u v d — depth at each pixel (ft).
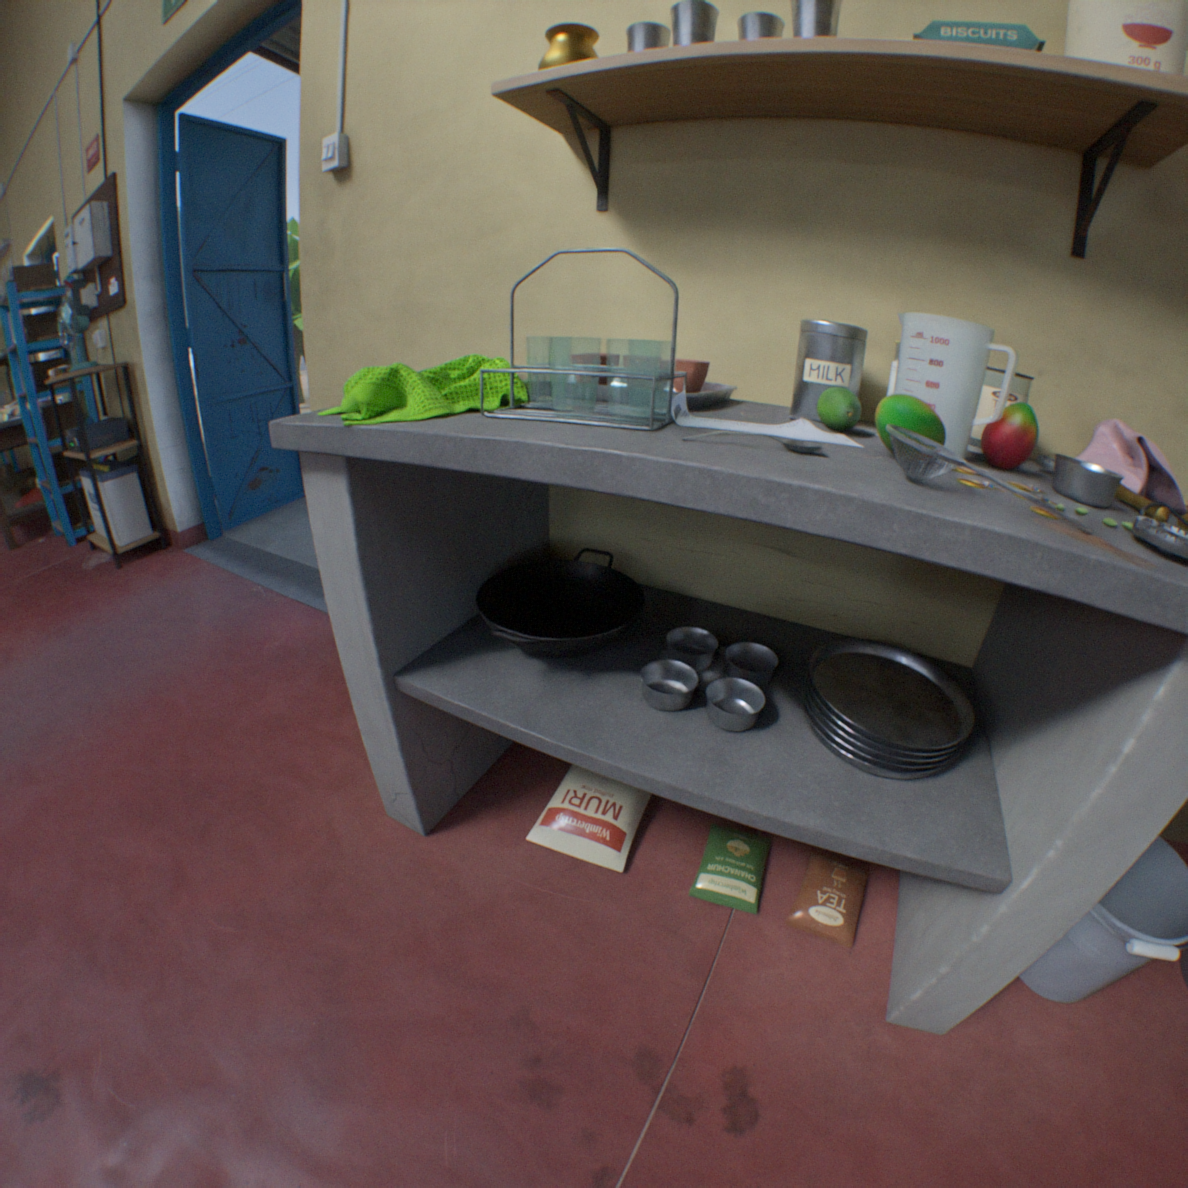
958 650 2.852
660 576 3.585
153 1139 1.294
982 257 1.951
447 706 2.512
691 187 2.416
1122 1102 1.408
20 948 1.820
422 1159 1.531
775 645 3.020
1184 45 0.829
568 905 2.841
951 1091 1.710
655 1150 1.642
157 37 3.238
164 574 6.431
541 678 2.668
